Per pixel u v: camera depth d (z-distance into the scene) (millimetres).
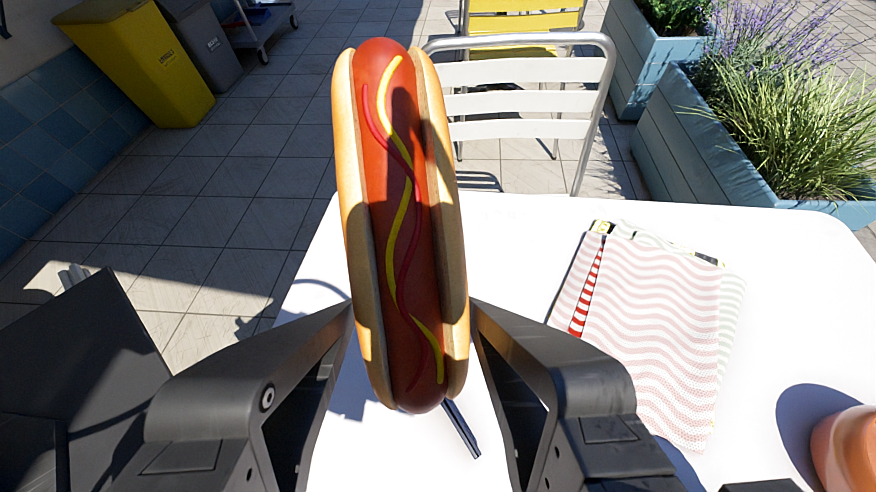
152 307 1216
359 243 113
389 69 108
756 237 395
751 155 984
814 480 257
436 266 128
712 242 394
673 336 310
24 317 351
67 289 370
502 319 108
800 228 399
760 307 343
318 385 104
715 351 295
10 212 1392
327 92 2088
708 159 1050
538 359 77
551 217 430
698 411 273
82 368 314
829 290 350
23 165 1427
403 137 112
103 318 345
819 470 251
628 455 62
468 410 299
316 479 274
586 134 765
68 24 1448
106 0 1544
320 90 2108
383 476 273
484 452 279
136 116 1893
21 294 1281
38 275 1333
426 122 116
